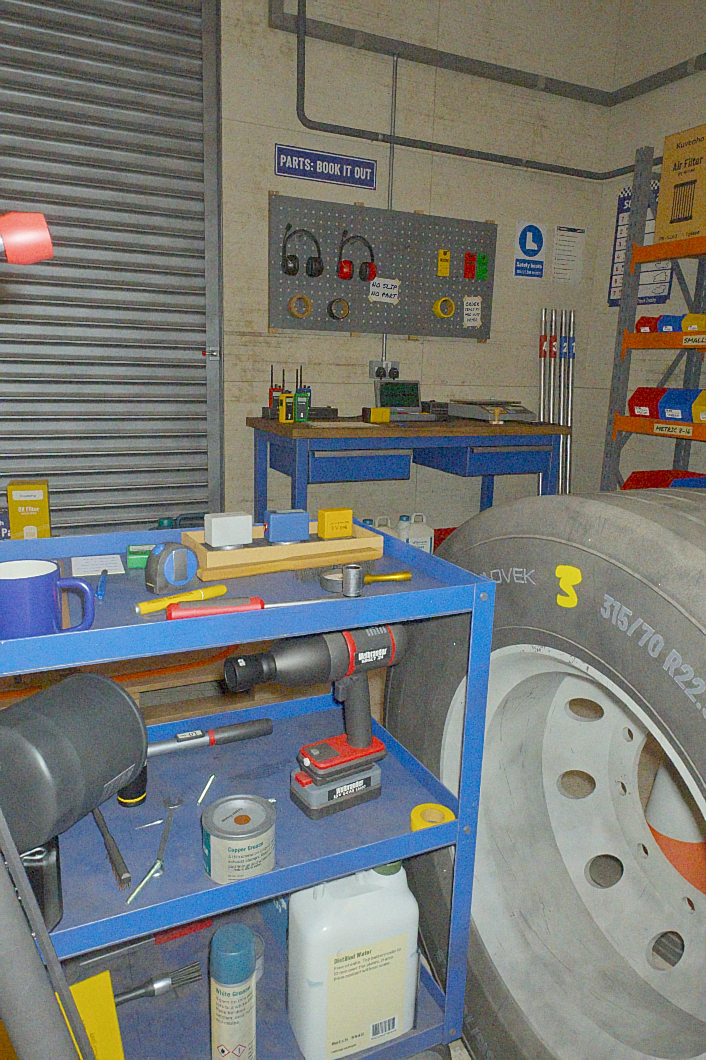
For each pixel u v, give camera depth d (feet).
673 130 11.558
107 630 2.580
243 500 11.314
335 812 3.685
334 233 10.885
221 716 4.486
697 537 2.625
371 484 12.219
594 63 12.368
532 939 3.861
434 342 12.167
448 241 11.717
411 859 4.394
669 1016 3.478
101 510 10.706
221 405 10.919
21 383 9.902
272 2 9.836
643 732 4.042
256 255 10.615
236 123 10.119
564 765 4.390
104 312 10.163
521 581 3.267
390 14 10.721
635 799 4.144
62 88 9.394
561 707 4.296
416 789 3.937
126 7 9.510
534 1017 3.587
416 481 12.584
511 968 3.791
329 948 3.490
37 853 3.289
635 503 2.951
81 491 10.517
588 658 3.016
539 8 11.721
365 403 11.859
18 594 2.454
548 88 11.900
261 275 10.706
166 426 10.853
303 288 10.858
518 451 10.945
